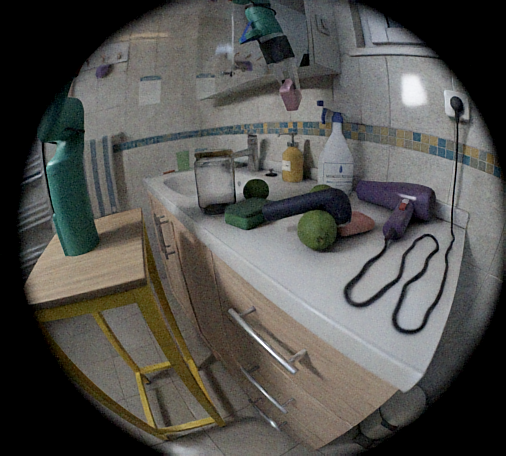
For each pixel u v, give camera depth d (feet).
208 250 1.620
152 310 1.027
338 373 0.818
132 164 4.004
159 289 2.205
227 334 1.959
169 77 3.732
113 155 3.528
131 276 0.946
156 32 2.960
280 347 1.178
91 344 3.049
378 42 1.391
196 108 4.443
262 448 1.780
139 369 2.479
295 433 1.589
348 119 1.991
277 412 1.723
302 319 0.828
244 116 3.319
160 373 2.867
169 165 4.560
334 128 1.774
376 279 0.886
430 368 1.703
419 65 1.131
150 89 3.594
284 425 1.746
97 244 1.239
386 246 1.092
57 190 0.893
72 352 2.672
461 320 1.389
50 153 2.614
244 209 1.409
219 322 2.032
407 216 1.228
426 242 1.146
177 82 3.899
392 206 1.558
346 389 0.795
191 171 3.449
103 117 3.191
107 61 2.612
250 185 1.716
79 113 0.890
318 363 0.921
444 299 0.686
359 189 1.793
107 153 3.335
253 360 1.637
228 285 1.505
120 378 2.557
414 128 1.468
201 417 2.218
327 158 1.835
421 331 0.576
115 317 3.908
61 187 0.903
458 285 1.426
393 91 1.476
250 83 2.547
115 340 2.092
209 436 1.922
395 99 1.498
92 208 3.435
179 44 3.456
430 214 1.310
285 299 0.883
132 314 4.084
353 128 1.986
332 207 1.138
